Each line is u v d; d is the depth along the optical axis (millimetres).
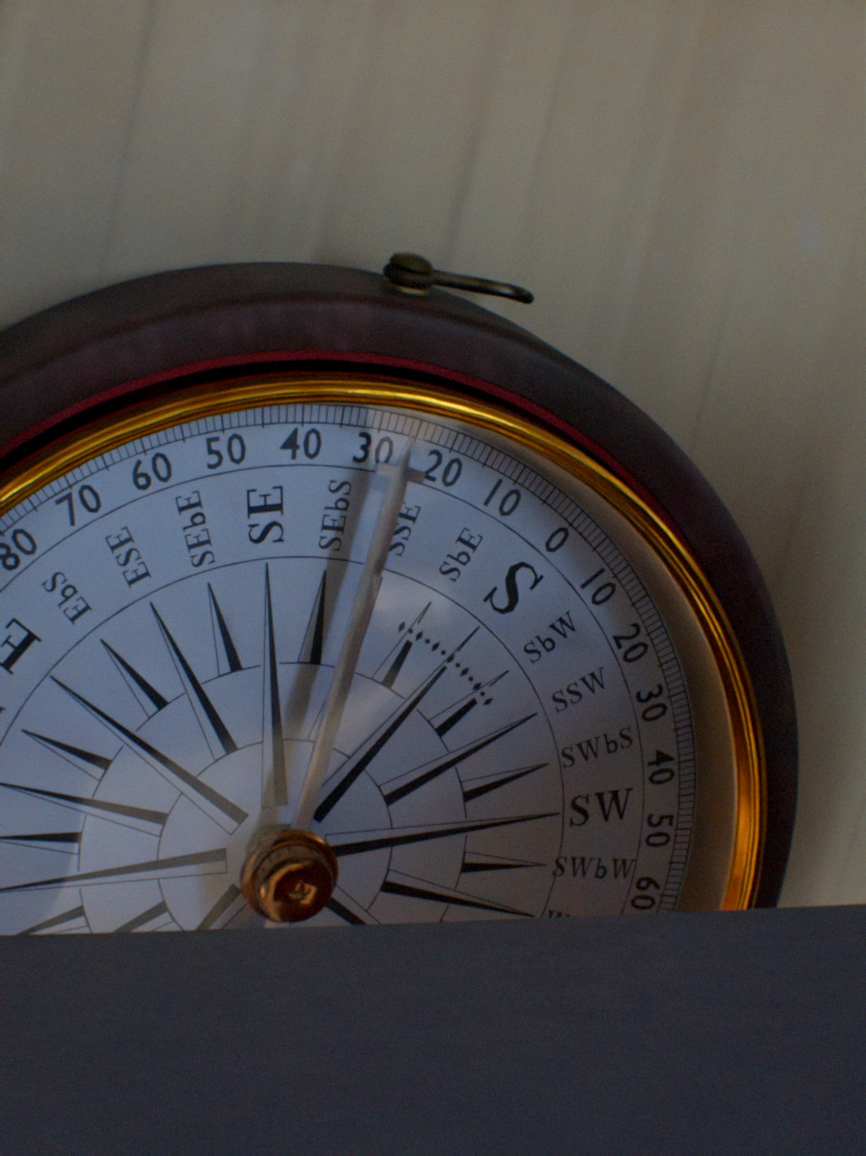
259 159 110
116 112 107
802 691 129
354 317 105
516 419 106
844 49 117
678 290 119
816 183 119
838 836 133
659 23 114
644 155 116
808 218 120
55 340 103
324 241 112
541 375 109
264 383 102
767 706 119
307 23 108
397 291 108
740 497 124
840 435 125
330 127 111
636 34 114
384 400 104
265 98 109
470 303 113
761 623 117
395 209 113
